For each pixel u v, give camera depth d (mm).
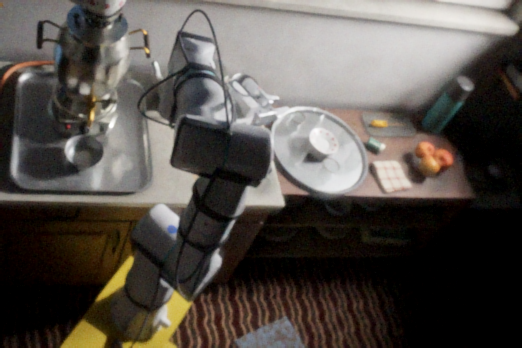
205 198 1186
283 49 2123
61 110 1787
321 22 2051
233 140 1114
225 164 1115
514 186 2444
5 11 1845
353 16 2008
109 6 1533
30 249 1910
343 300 2401
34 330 2045
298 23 2041
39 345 2018
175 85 1335
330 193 2087
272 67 2183
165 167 1842
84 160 1775
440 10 2111
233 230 1989
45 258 1963
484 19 2142
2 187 1666
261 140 1128
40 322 2067
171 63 1482
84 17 1627
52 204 1687
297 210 2270
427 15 2071
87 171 1762
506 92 2474
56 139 1810
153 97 2017
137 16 1927
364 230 2499
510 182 2453
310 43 2118
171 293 1576
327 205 2261
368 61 2226
